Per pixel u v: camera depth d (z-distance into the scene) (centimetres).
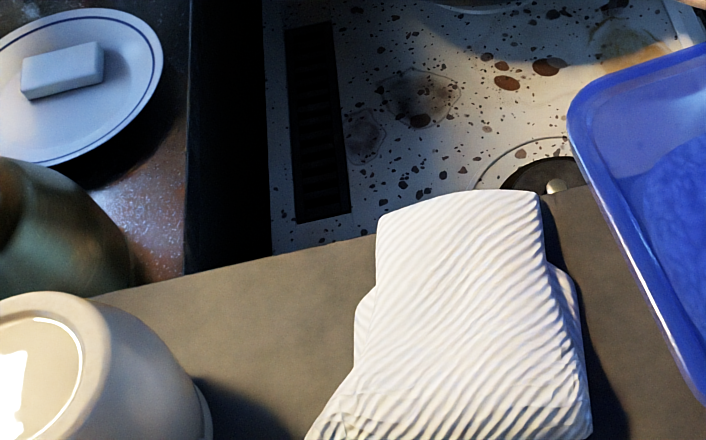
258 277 45.7
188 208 76.2
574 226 46.1
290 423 41.0
